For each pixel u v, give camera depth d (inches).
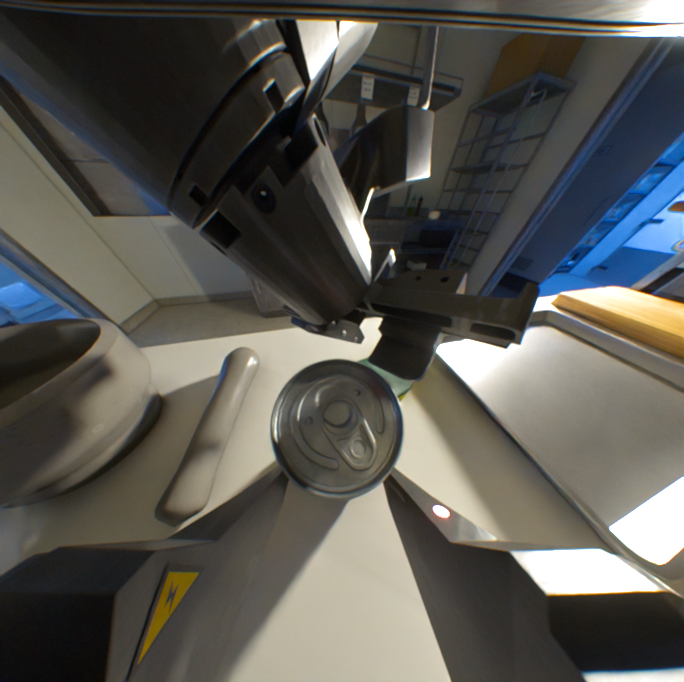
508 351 9.98
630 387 8.13
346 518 4.54
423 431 6.38
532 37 38.70
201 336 59.17
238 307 75.36
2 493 3.14
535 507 4.77
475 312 1.99
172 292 71.59
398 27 41.14
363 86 35.18
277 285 2.46
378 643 3.20
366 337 10.69
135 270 62.77
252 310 73.64
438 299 2.33
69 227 46.65
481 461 5.65
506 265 67.03
